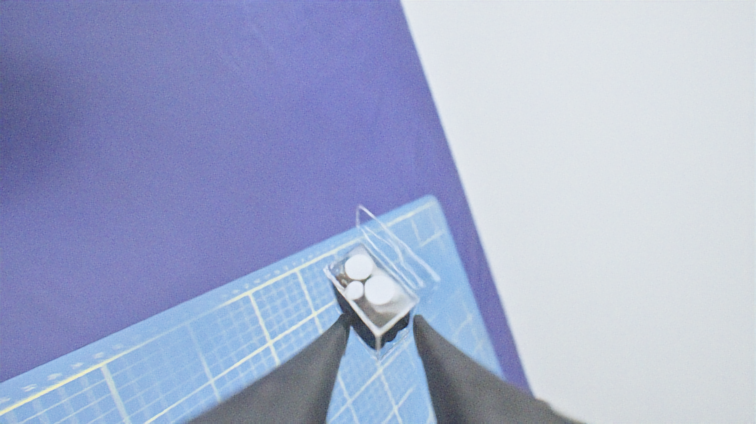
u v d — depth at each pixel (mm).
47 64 206
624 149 397
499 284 568
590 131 417
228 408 59
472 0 483
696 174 357
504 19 458
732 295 360
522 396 64
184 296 229
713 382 391
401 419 341
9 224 178
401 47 531
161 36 261
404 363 364
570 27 406
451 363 80
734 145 332
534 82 450
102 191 211
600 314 462
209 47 288
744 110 322
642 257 411
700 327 387
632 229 411
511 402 61
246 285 260
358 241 358
